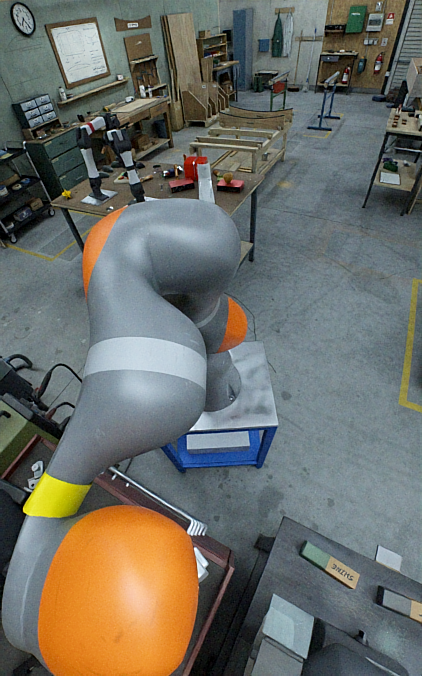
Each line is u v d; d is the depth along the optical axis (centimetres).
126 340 26.2
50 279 282.7
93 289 32.1
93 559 17.7
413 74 376.7
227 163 379.7
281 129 346.2
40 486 23.0
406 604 52.5
